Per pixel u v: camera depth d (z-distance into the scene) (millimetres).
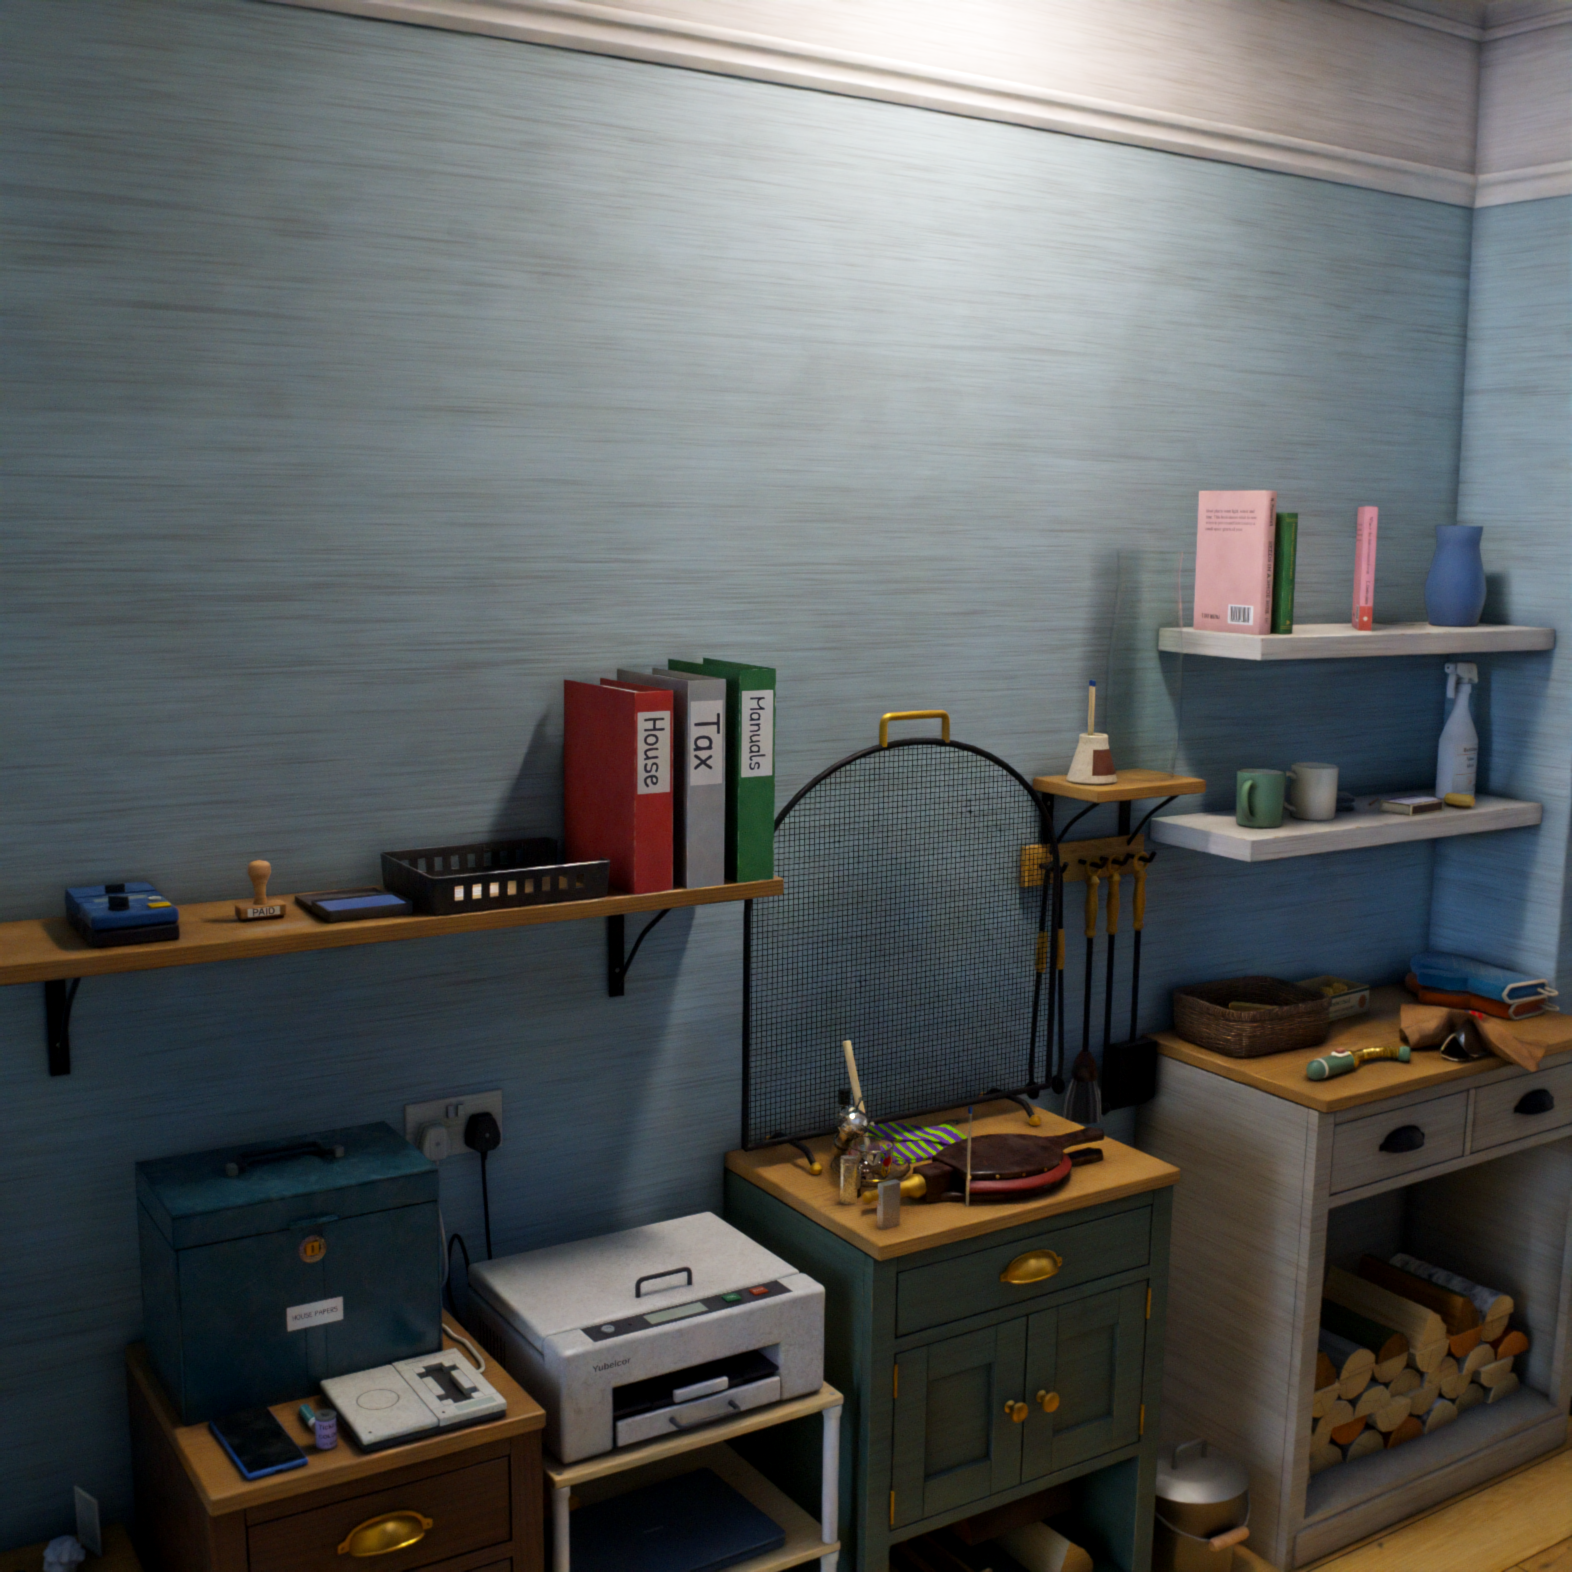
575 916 2316
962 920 2962
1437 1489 3197
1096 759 2920
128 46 2084
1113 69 2899
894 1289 2452
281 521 2263
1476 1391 3397
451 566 2396
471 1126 2506
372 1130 2337
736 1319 2343
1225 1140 3055
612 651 2545
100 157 2085
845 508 2728
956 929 2958
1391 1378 3229
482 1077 2522
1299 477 3260
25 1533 2249
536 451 2440
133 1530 2327
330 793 2346
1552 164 3251
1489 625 3410
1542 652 3377
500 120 2348
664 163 2486
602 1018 2615
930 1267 2484
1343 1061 2981
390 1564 2071
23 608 2108
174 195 2137
